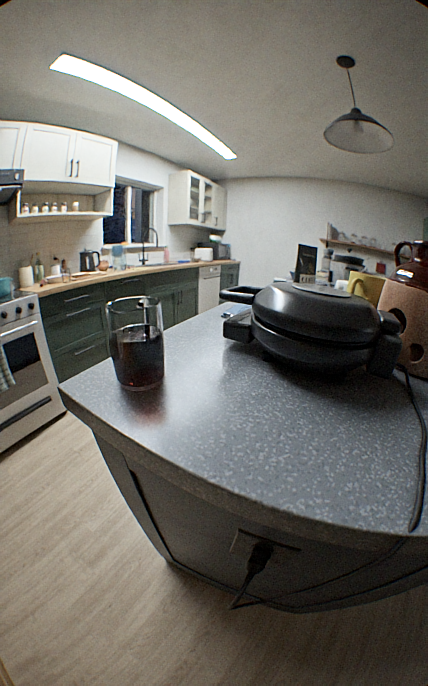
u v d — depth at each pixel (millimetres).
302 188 2776
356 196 2430
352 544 114
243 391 277
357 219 2573
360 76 448
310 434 207
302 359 271
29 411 1079
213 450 191
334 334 243
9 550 439
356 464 164
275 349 295
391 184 1928
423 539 78
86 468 1027
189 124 1417
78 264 1821
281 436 206
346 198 2521
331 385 289
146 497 310
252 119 1331
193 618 403
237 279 3835
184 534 318
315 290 301
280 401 259
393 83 365
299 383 295
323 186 2610
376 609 288
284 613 402
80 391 257
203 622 388
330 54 360
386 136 552
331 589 203
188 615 414
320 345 256
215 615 418
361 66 358
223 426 220
